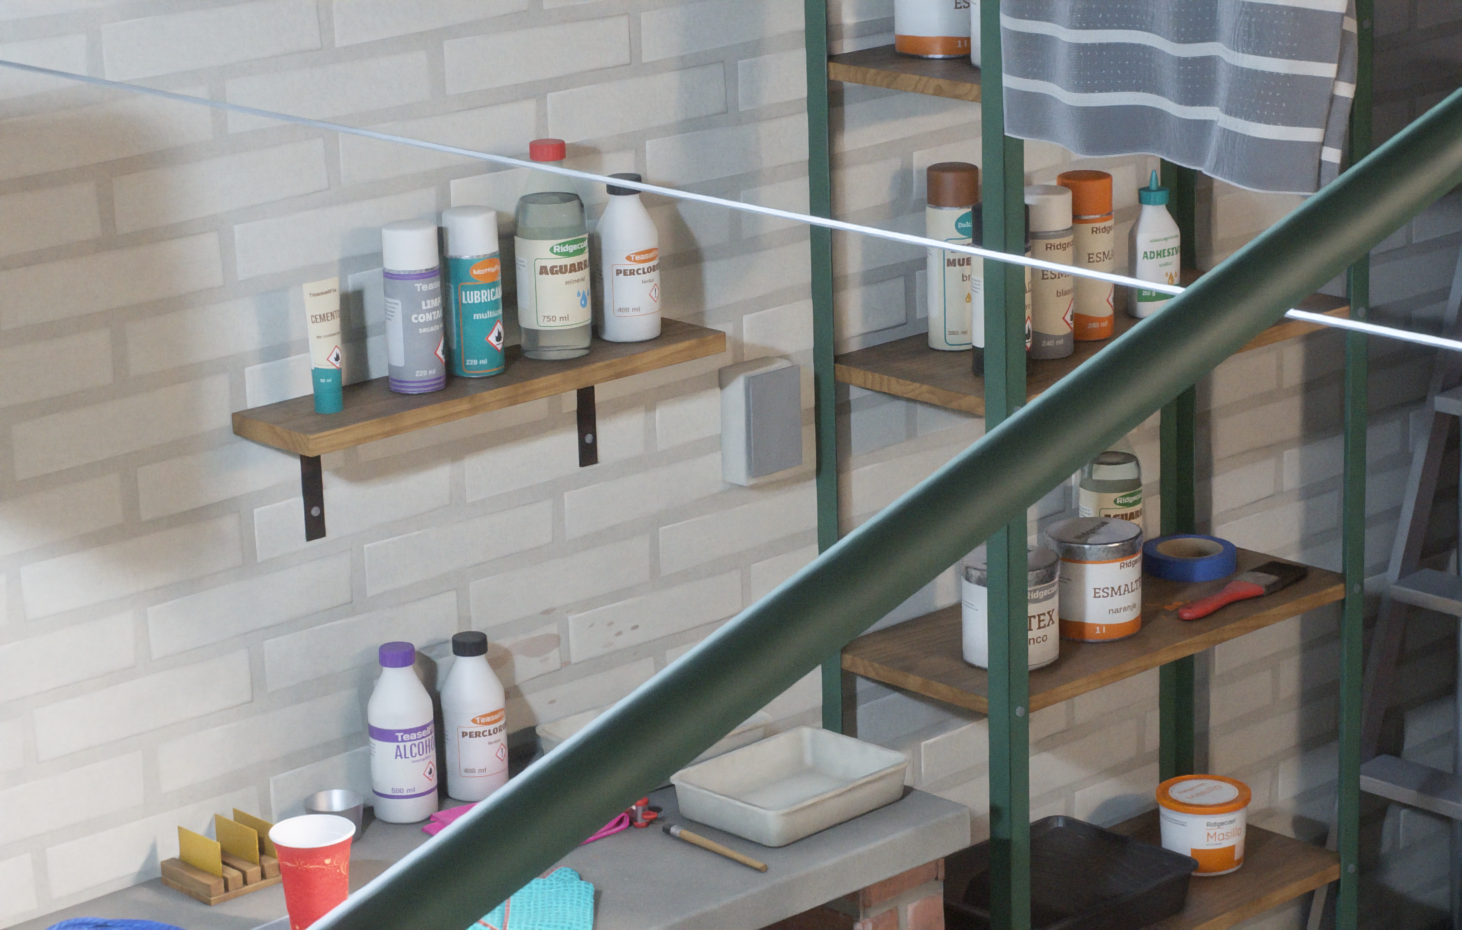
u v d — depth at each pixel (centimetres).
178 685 366.9
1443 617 511.0
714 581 414.4
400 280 366.4
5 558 350.6
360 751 384.3
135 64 350.1
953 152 427.8
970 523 102.5
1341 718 454.0
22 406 348.8
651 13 392.8
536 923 350.6
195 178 357.2
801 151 411.3
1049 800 461.0
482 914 93.2
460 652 383.6
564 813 94.3
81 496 355.1
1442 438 494.0
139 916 359.9
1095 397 105.6
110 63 348.2
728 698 97.5
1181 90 351.4
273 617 373.4
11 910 358.3
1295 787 495.0
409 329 367.7
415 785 380.0
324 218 368.5
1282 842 462.3
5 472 348.9
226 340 363.2
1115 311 436.4
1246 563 453.7
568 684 402.4
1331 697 496.8
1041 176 439.0
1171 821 452.3
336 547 377.4
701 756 390.6
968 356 418.1
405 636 385.5
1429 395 492.5
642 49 392.9
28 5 341.1
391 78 371.1
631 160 394.6
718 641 98.3
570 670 402.3
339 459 375.4
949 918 433.3
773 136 408.0
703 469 410.2
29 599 353.1
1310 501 485.8
